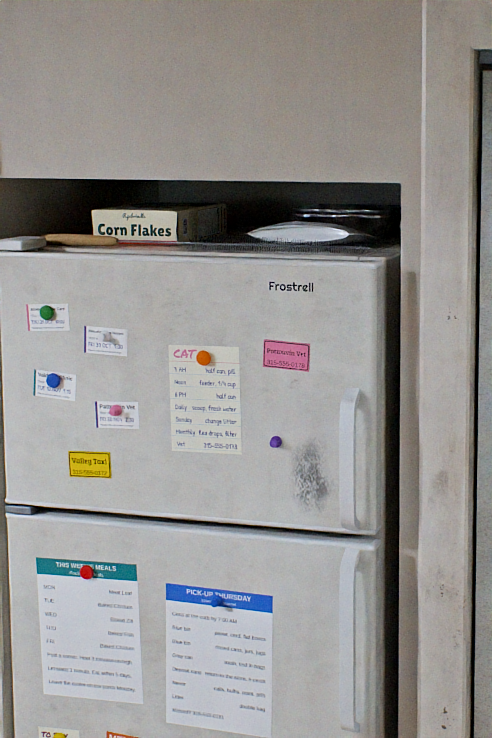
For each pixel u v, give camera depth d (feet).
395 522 8.351
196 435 8.101
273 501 8.018
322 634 8.039
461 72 7.506
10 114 8.364
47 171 8.343
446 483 7.823
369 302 7.692
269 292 7.854
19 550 8.553
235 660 8.222
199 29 7.946
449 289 7.670
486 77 7.609
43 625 8.572
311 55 7.776
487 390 7.841
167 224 8.618
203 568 8.204
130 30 8.069
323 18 7.728
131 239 8.693
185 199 10.866
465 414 7.751
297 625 8.078
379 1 7.624
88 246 8.576
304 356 7.840
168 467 8.183
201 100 8.000
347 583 7.808
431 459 7.822
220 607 8.204
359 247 8.089
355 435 7.721
